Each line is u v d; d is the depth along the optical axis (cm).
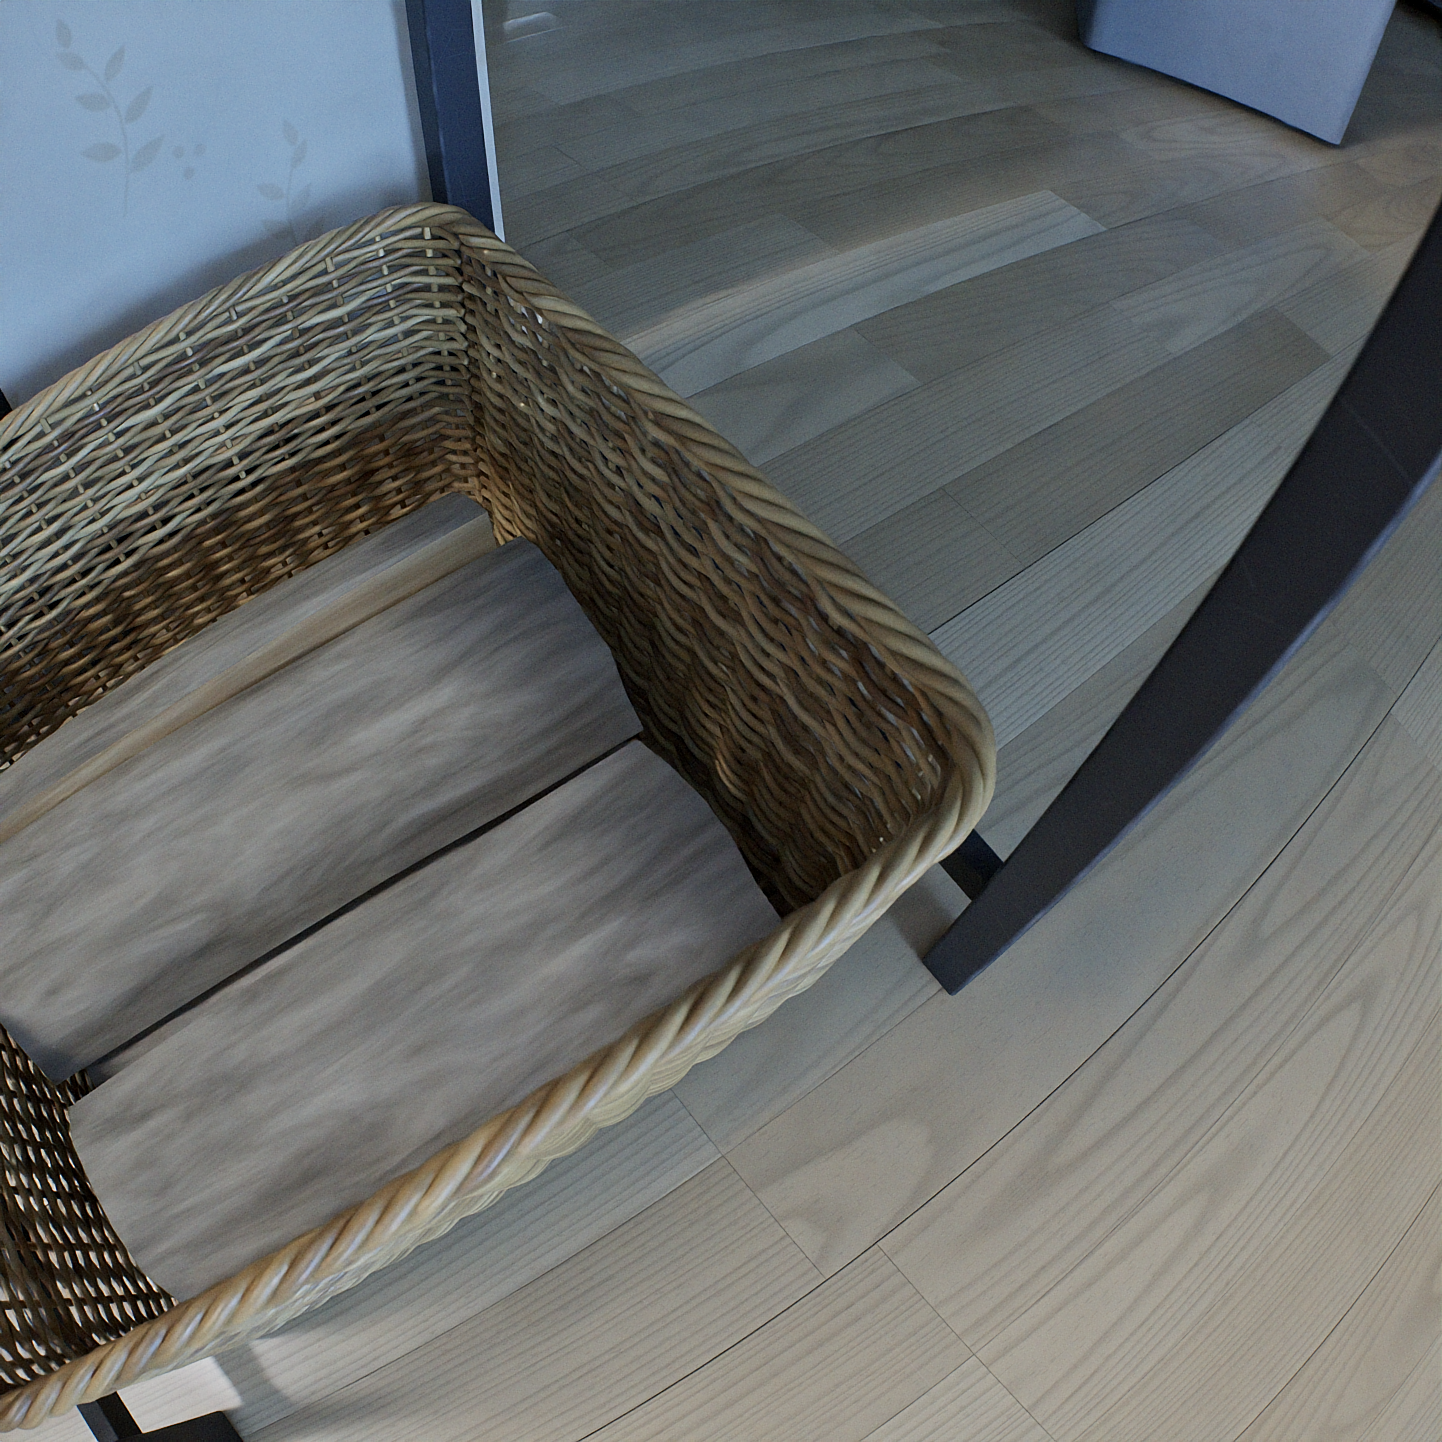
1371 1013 40.7
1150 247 70.3
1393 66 126.8
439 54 32.2
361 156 38.4
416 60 33.1
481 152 37.8
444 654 33.2
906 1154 38.0
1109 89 88.2
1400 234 81.1
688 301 62.1
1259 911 43.4
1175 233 72.1
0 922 27.0
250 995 28.1
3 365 33.2
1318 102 84.5
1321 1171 36.9
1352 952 42.3
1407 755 47.9
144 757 31.1
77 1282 24.7
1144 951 42.4
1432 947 42.3
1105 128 82.0
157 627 42.5
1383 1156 37.0
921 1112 38.9
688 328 60.7
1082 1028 40.7
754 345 60.0
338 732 31.8
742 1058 39.8
